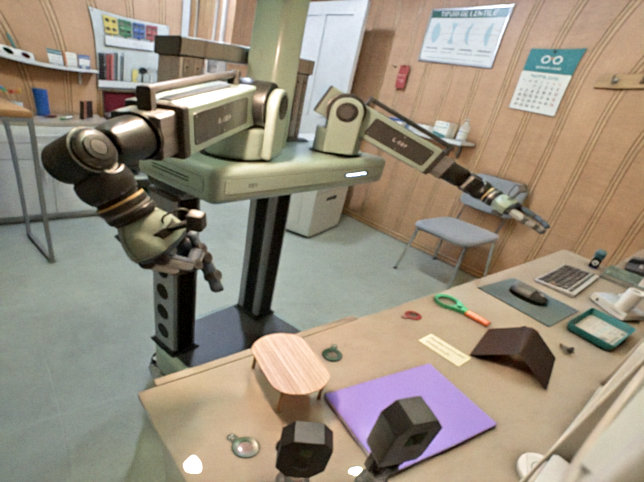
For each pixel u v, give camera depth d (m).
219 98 0.582
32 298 1.759
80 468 1.064
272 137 0.748
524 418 0.633
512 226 2.509
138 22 2.571
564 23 2.033
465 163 2.678
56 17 2.355
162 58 0.831
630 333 0.915
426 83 2.784
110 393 1.333
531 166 2.339
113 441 1.152
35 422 1.172
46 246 2.248
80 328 1.630
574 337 0.909
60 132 2.305
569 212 2.220
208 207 3.312
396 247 3.087
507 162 2.452
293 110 1.103
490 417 0.627
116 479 1.047
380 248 3.016
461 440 0.563
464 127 2.630
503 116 2.406
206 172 0.691
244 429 0.541
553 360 0.798
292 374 0.584
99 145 0.387
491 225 2.620
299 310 2.019
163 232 0.438
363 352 0.745
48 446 1.110
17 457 1.084
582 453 0.156
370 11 3.015
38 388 1.289
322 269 2.513
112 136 0.413
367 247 2.995
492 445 0.569
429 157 1.036
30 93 2.455
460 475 0.512
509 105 2.359
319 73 3.103
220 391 0.602
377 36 3.024
